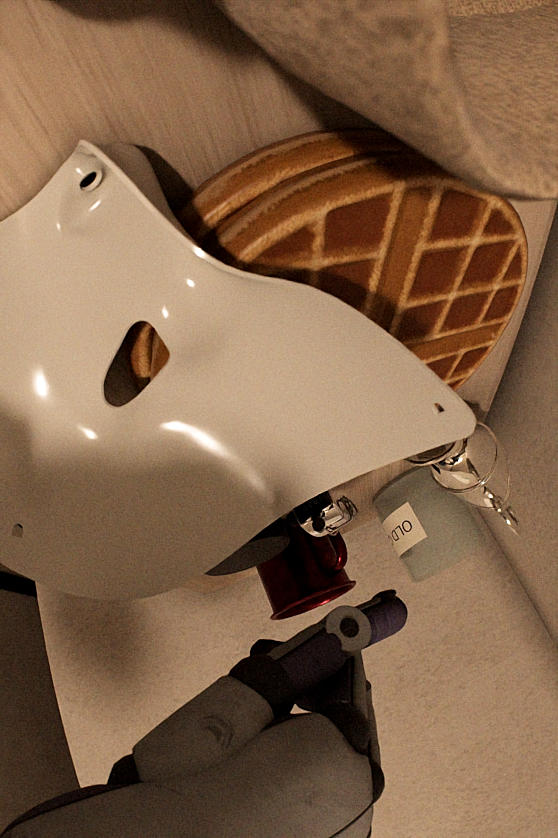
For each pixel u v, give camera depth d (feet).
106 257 0.387
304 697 0.582
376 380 0.393
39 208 0.372
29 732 5.391
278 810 0.294
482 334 0.673
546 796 1.178
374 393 0.405
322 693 0.448
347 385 0.418
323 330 0.387
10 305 0.423
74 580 0.473
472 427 0.349
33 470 0.474
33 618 7.079
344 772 0.338
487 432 1.004
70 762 5.750
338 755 0.346
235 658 1.808
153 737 0.349
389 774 1.412
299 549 1.286
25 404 0.469
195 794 0.291
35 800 4.582
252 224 0.383
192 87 0.348
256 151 0.415
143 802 0.278
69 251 0.392
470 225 0.453
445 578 1.761
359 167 0.373
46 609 2.128
